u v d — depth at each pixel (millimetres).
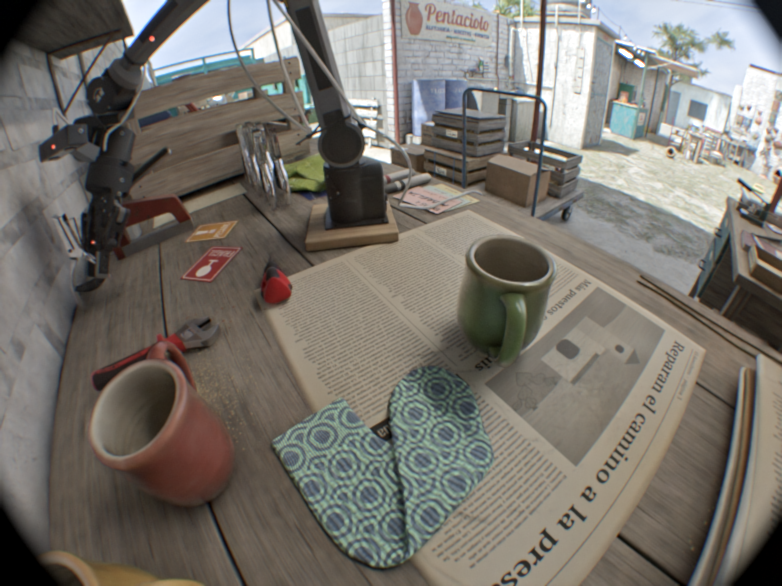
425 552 151
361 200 443
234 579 128
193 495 145
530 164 1878
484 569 138
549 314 317
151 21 241
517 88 4625
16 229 233
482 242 269
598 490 167
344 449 209
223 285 381
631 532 136
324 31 302
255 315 333
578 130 4376
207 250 459
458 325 289
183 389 152
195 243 482
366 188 434
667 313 301
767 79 4272
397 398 244
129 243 458
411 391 249
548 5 3775
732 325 269
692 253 1949
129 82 282
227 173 711
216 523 161
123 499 156
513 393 245
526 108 4413
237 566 141
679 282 1658
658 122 7398
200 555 137
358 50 3746
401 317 325
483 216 508
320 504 174
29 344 210
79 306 328
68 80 467
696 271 1749
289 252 438
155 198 457
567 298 336
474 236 454
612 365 254
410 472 188
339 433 219
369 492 182
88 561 70
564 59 3925
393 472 194
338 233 441
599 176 3388
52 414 205
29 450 147
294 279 385
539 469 189
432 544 155
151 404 182
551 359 269
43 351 233
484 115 2229
